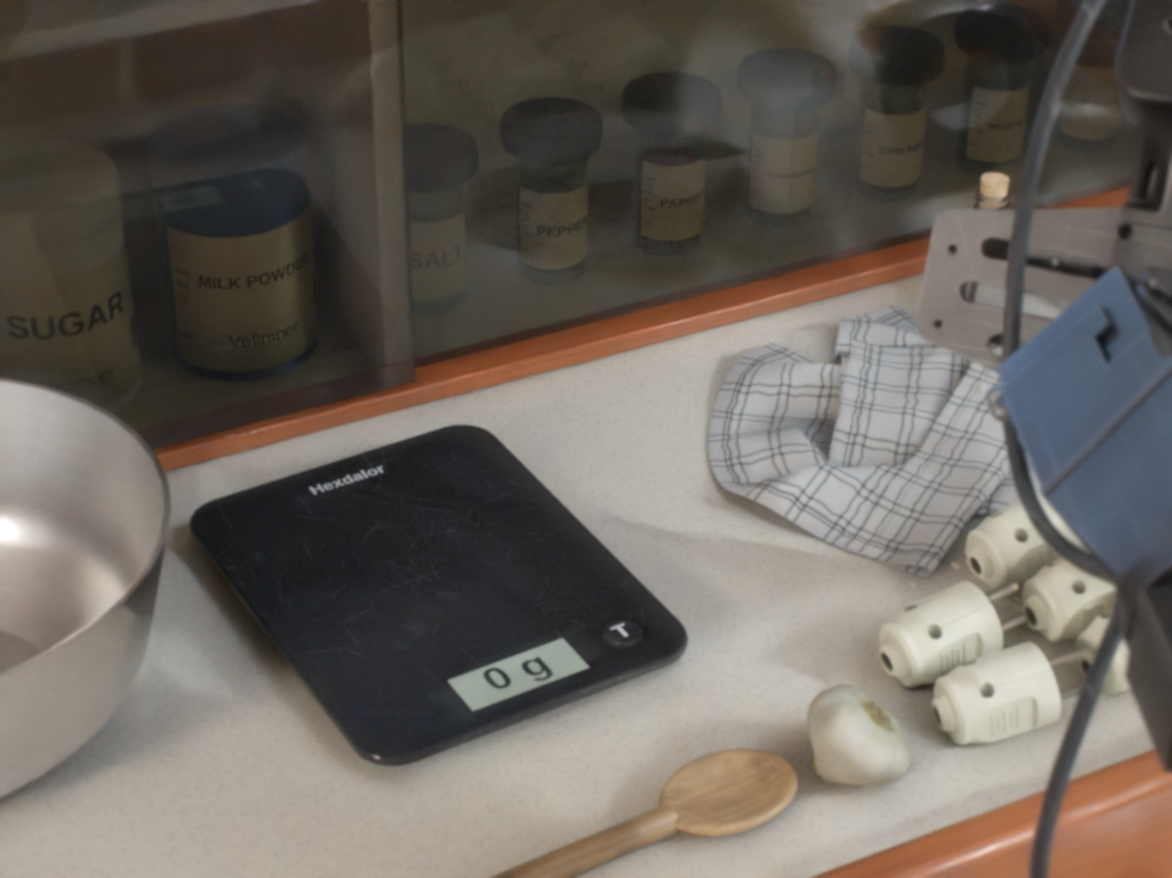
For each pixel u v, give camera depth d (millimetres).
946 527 1142
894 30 1426
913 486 1171
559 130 1308
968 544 1125
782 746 1026
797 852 971
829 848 973
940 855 914
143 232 1338
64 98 1272
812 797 999
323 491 1155
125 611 938
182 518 1165
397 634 1061
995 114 1452
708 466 1207
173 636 1087
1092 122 1494
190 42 1289
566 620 1070
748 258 1389
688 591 1119
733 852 970
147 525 1023
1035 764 1017
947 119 1548
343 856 967
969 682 1016
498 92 1400
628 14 1414
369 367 1285
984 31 1426
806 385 1250
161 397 1258
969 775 1011
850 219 1431
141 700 1048
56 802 992
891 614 1105
